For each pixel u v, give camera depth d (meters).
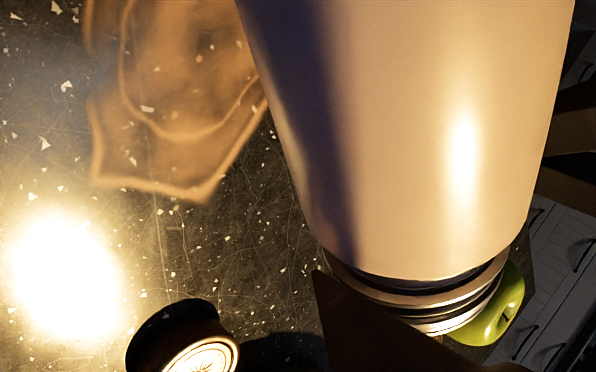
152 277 0.218
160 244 0.213
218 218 0.228
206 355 0.243
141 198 0.196
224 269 0.246
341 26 0.061
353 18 0.059
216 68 0.191
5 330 0.179
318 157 0.080
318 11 0.061
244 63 0.199
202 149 0.205
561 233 2.200
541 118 0.075
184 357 0.232
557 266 2.144
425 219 0.080
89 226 0.185
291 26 0.065
